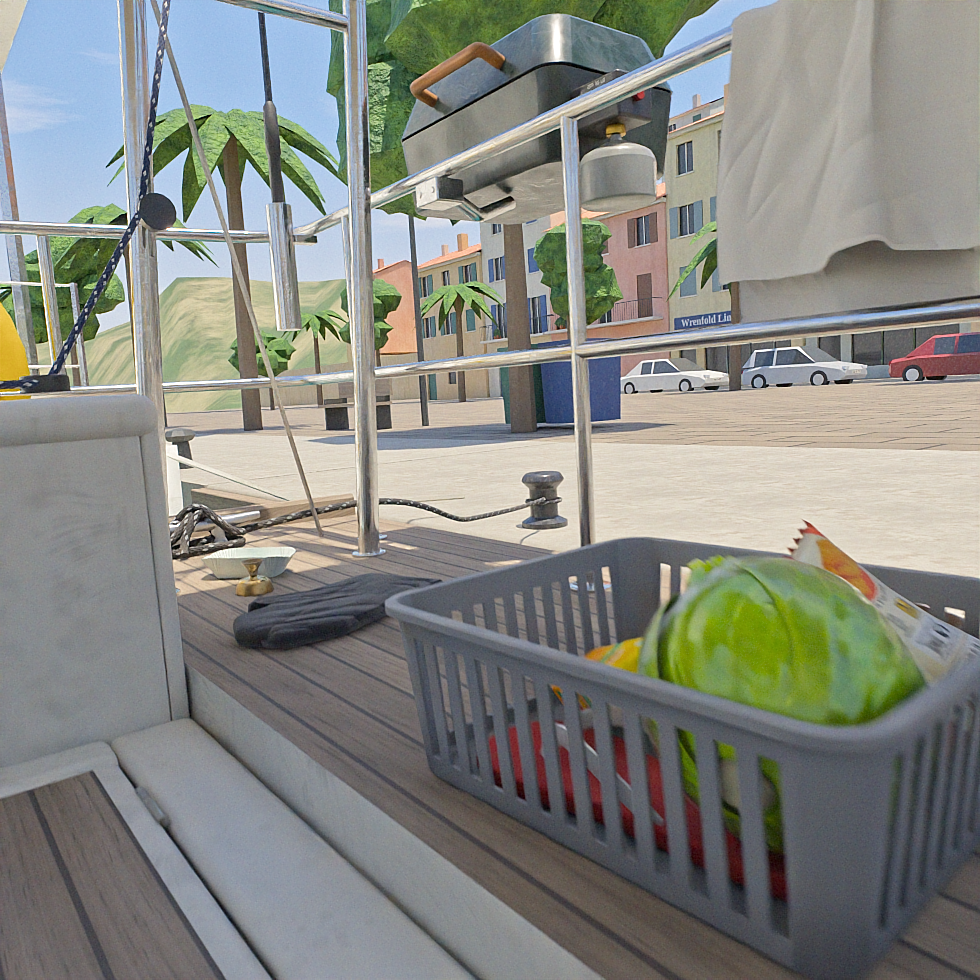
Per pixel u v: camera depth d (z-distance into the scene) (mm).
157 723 846
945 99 656
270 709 726
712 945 391
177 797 678
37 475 763
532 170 1197
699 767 383
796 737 330
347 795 577
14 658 761
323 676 804
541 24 1146
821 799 338
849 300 771
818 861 345
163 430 1168
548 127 1033
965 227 656
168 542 842
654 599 741
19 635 762
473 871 463
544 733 469
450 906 478
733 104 803
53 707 784
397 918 503
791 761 343
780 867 420
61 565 781
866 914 353
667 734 394
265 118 1531
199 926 507
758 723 343
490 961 450
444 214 1457
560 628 914
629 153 1079
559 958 398
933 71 660
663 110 1254
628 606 748
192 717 879
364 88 1310
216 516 1529
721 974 371
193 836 616
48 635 777
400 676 790
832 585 401
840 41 718
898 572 574
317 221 1558
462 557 1338
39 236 1461
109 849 592
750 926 381
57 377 833
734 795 386
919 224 683
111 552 808
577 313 1032
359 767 601
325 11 1269
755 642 378
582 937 402
